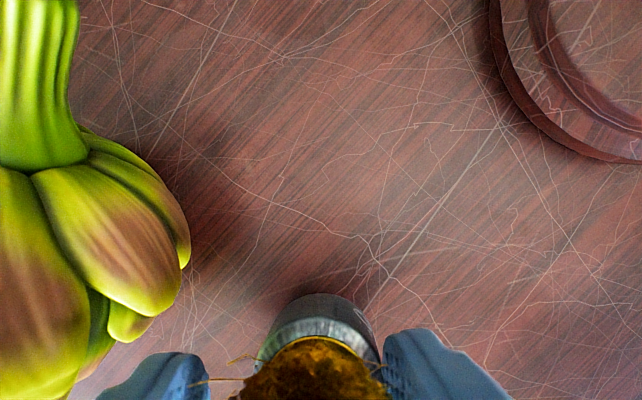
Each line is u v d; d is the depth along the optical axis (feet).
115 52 0.419
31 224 0.201
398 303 0.425
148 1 0.414
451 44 0.405
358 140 0.415
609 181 0.408
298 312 0.314
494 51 0.391
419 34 0.406
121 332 0.275
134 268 0.244
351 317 0.317
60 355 0.201
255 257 0.427
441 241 0.419
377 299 0.425
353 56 0.410
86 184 0.243
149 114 0.422
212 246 0.428
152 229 0.271
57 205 0.221
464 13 0.403
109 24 0.417
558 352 0.422
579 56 0.326
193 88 0.418
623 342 0.419
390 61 0.409
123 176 0.285
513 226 0.415
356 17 0.407
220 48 0.414
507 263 0.418
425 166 0.414
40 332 0.190
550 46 0.338
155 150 0.424
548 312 0.419
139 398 0.193
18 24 0.202
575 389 0.424
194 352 0.437
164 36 0.416
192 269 0.431
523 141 0.409
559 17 0.325
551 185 0.411
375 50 0.408
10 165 0.219
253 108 0.417
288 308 0.349
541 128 0.394
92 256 0.223
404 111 0.411
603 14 0.323
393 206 0.418
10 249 0.186
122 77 0.420
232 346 0.435
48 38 0.216
